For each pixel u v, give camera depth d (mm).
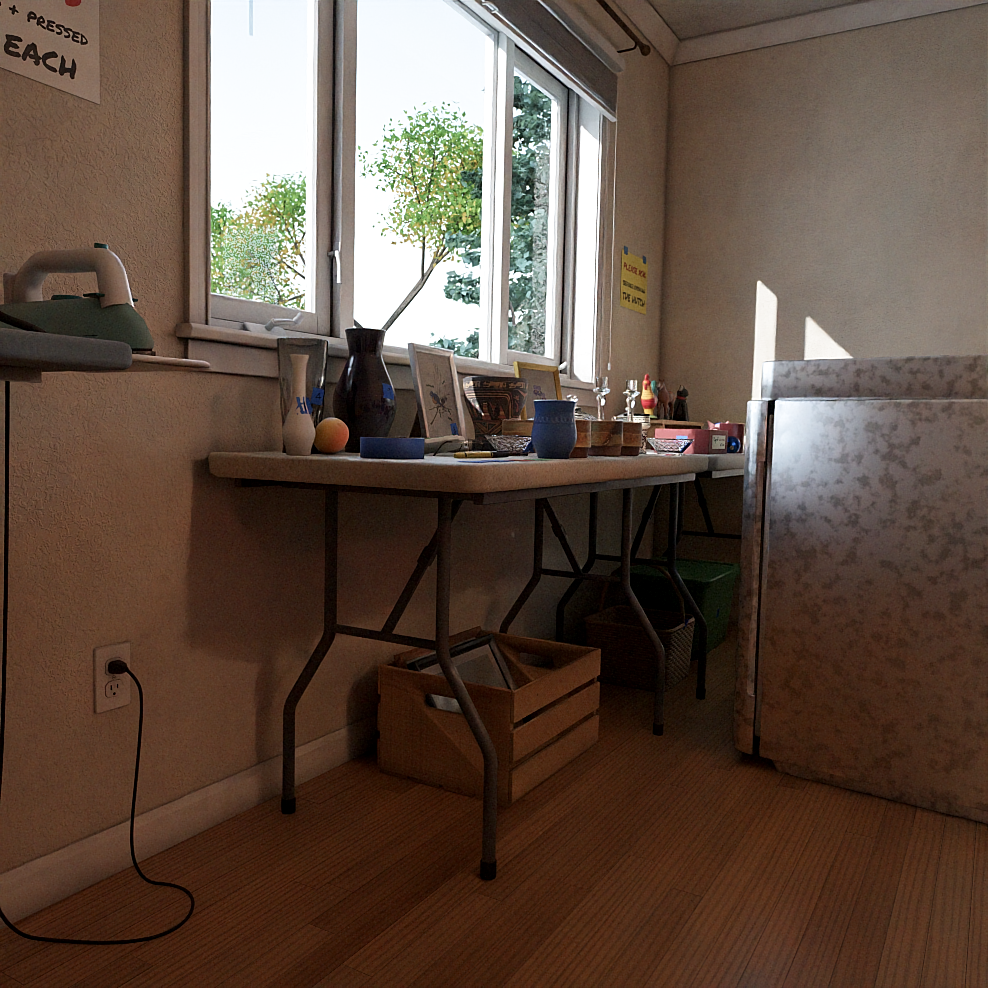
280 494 1831
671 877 1551
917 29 3210
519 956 1307
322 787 1905
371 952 1308
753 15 3380
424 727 1923
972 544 1765
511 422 2061
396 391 2159
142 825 1561
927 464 1808
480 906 1442
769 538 2012
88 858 1469
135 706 1548
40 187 1345
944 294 3208
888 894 1510
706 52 3589
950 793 1808
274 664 1843
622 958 1308
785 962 1307
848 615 1915
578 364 3189
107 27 1427
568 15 2683
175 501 1598
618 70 3077
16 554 1344
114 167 1453
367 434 1800
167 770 1616
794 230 3465
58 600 1409
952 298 3196
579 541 3154
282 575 1849
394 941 1337
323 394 1687
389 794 1877
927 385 1814
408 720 1945
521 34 2476
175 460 1593
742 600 2070
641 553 3712
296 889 1482
